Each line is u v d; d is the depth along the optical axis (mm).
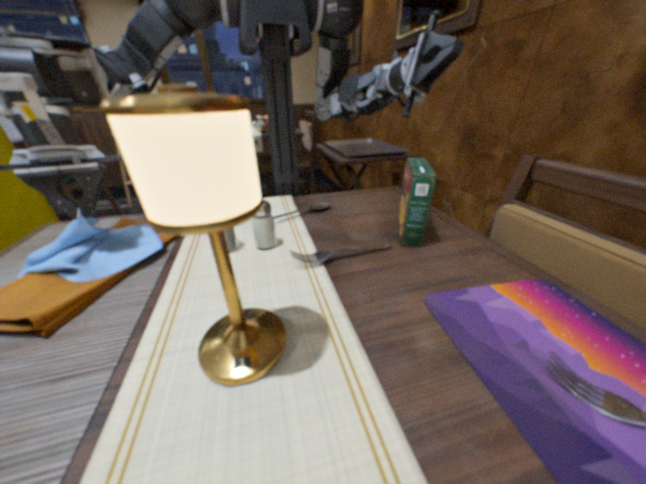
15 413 219
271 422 211
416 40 1267
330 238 484
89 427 210
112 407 224
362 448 194
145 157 138
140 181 149
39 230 535
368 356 263
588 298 332
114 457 191
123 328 299
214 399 228
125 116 128
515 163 898
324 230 513
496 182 979
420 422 210
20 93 287
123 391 235
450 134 1169
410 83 440
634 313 352
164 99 124
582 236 402
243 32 497
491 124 965
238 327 253
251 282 371
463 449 193
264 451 193
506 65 879
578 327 289
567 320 298
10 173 817
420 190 400
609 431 200
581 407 216
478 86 995
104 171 387
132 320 310
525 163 519
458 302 327
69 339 287
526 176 519
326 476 180
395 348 271
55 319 296
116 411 220
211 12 478
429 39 426
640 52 582
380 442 197
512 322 297
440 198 1295
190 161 141
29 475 183
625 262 353
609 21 623
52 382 243
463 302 327
